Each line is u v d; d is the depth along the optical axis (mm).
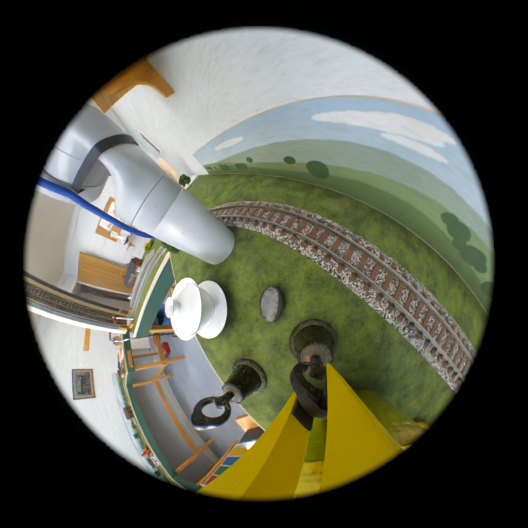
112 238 1212
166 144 469
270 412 94
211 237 176
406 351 54
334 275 135
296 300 148
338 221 155
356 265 123
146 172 67
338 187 161
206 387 897
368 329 93
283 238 184
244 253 212
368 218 133
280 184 240
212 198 367
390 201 96
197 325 129
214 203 342
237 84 64
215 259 213
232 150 249
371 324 94
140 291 464
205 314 140
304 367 58
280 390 107
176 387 1047
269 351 137
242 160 274
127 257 1641
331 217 162
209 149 297
